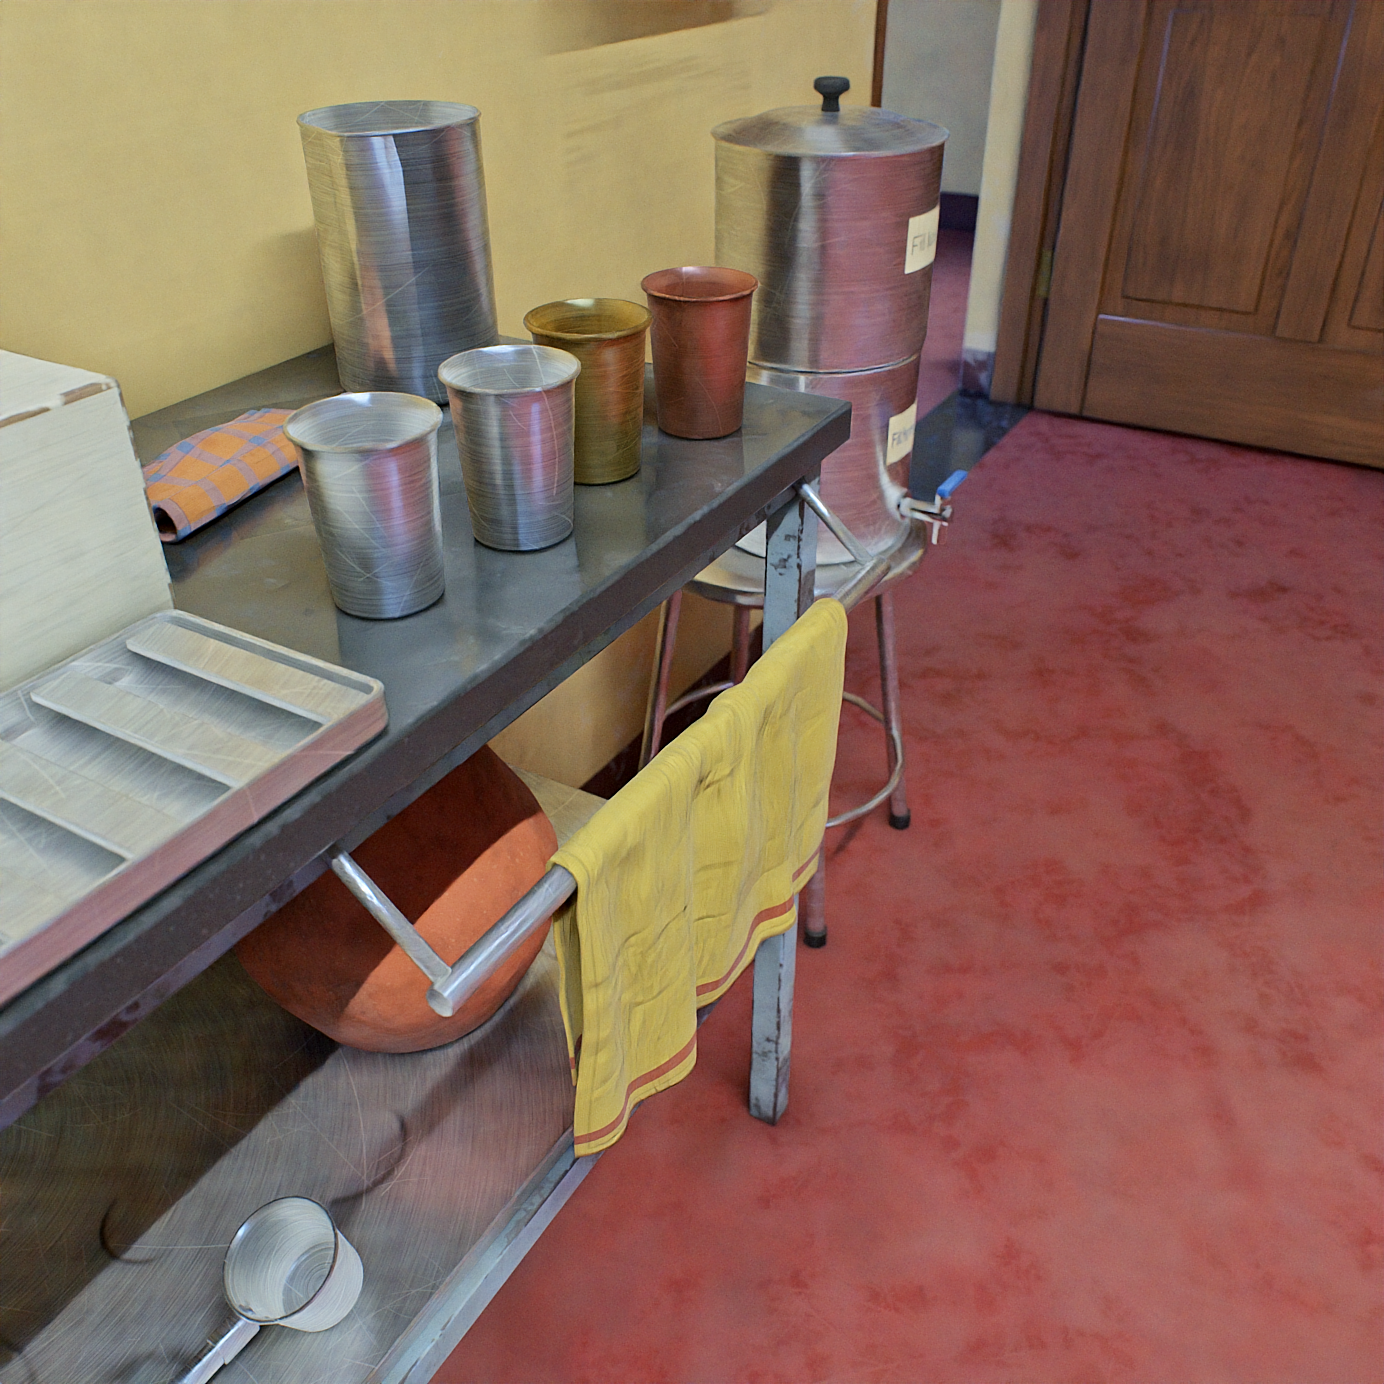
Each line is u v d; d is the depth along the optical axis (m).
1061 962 1.463
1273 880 1.577
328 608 0.650
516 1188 0.851
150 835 0.468
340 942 0.841
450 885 0.855
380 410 0.642
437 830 0.853
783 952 1.147
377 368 0.871
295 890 0.555
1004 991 1.426
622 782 1.675
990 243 2.862
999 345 2.911
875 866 1.605
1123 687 1.948
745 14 1.421
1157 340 2.704
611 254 1.326
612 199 1.301
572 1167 0.888
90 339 0.841
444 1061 0.942
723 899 0.774
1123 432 2.815
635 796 0.663
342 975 0.846
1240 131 2.448
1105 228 2.649
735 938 0.818
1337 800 1.710
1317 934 1.498
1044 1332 1.095
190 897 0.474
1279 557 2.306
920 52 4.155
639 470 0.795
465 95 1.079
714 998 0.825
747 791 0.748
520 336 1.232
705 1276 1.141
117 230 0.836
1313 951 1.474
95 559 0.573
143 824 0.474
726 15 1.389
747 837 0.761
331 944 0.842
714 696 1.851
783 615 0.962
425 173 0.809
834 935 1.502
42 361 0.576
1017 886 1.572
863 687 1.953
